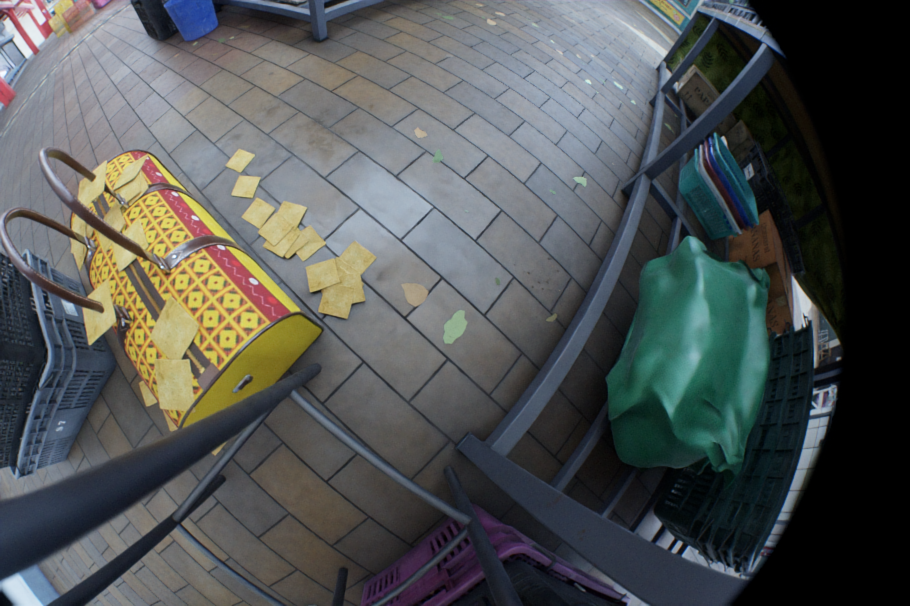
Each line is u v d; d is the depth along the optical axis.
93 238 0.354
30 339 0.346
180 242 0.361
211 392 0.318
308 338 0.543
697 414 0.247
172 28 0.928
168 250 0.350
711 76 0.633
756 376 0.172
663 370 0.321
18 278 0.350
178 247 0.353
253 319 0.341
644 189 0.579
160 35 0.913
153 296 0.332
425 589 0.332
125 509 0.067
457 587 0.281
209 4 0.795
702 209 0.532
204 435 0.144
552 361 0.490
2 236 0.125
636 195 0.574
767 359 0.157
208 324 0.325
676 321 0.340
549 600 0.168
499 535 0.353
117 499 0.063
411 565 0.435
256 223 0.667
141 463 0.087
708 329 0.281
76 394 0.466
